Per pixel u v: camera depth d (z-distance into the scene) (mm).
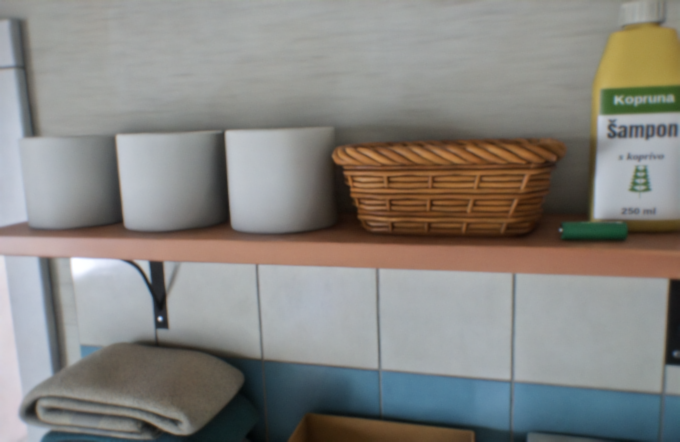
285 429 724
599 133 481
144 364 678
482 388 645
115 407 603
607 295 592
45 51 733
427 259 468
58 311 797
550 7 565
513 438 645
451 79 602
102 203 618
